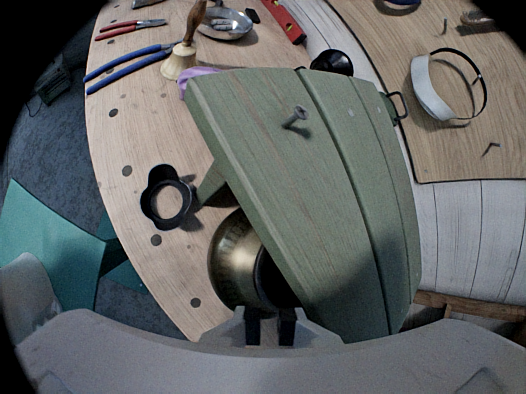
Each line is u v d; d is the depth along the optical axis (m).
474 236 0.313
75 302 0.142
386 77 0.274
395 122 0.284
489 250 0.282
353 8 0.168
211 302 0.271
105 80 0.099
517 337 0.170
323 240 0.105
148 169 0.199
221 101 0.063
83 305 0.154
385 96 0.266
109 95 0.123
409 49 0.183
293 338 0.087
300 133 0.091
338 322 0.120
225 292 0.183
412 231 0.221
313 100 0.102
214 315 0.273
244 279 0.179
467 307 0.351
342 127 0.114
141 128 0.179
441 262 0.430
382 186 0.153
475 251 0.322
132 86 0.145
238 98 0.067
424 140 0.306
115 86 0.123
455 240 0.367
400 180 0.187
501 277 0.260
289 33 0.304
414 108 0.278
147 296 0.840
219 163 0.079
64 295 0.127
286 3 0.243
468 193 0.288
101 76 0.094
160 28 0.121
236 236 0.182
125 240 0.186
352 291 0.128
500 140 0.151
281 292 0.290
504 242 0.236
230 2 0.181
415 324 0.615
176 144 0.220
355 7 0.163
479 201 0.270
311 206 0.098
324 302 0.109
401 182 0.189
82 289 0.156
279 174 0.084
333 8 0.202
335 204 0.110
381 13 0.144
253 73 0.070
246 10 0.213
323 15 0.236
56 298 0.111
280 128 0.083
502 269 0.254
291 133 0.087
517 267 0.207
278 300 0.185
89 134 0.121
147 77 0.157
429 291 0.504
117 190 0.172
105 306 0.650
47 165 0.299
